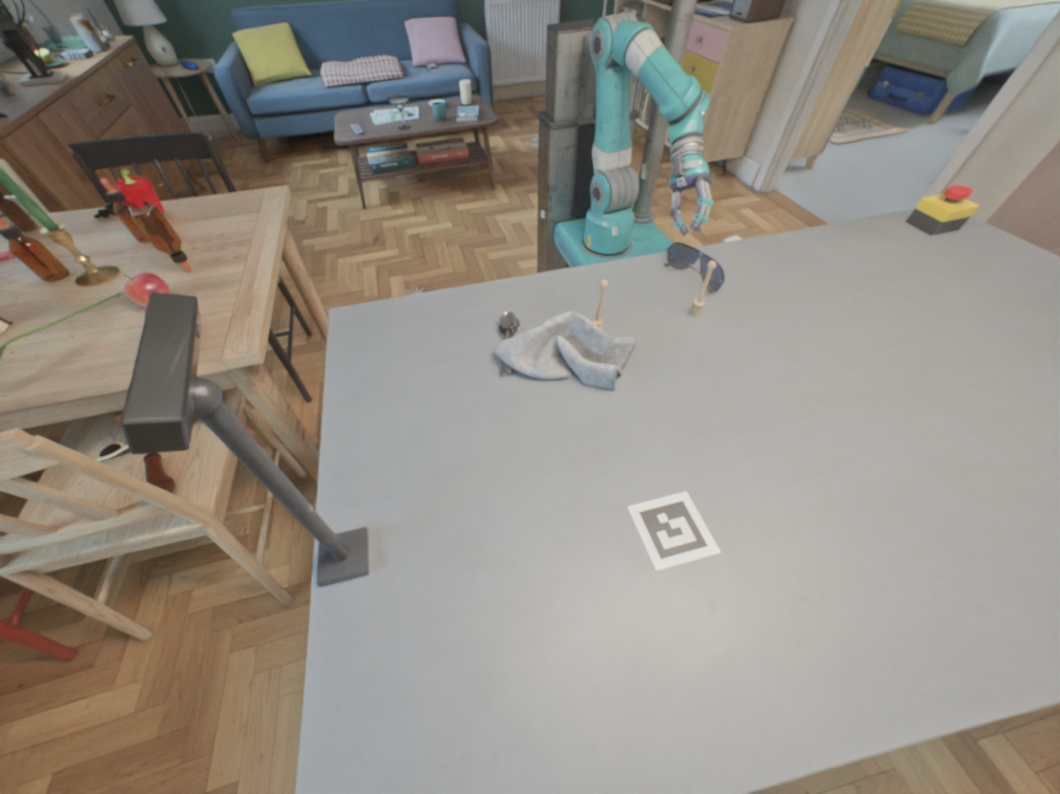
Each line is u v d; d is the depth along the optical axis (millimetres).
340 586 515
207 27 3393
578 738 415
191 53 3474
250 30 3217
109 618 1111
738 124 2690
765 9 2305
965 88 3078
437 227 2652
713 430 641
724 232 2499
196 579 1320
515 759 407
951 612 477
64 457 666
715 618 478
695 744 410
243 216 1240
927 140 3174
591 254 1209
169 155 1420
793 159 3094
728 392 687
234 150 3588
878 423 639
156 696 1134
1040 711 1062
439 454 631
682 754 406
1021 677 441
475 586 509
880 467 592
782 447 617
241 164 3396
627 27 879
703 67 2545
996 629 467
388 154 2833
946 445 611
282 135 3259
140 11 3009
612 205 1095
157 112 2631
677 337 774
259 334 899
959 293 823
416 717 430
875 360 720
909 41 3355
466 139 3582
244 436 334
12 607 1296
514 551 535
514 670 453
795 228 2498
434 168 2816
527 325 809
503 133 3640
